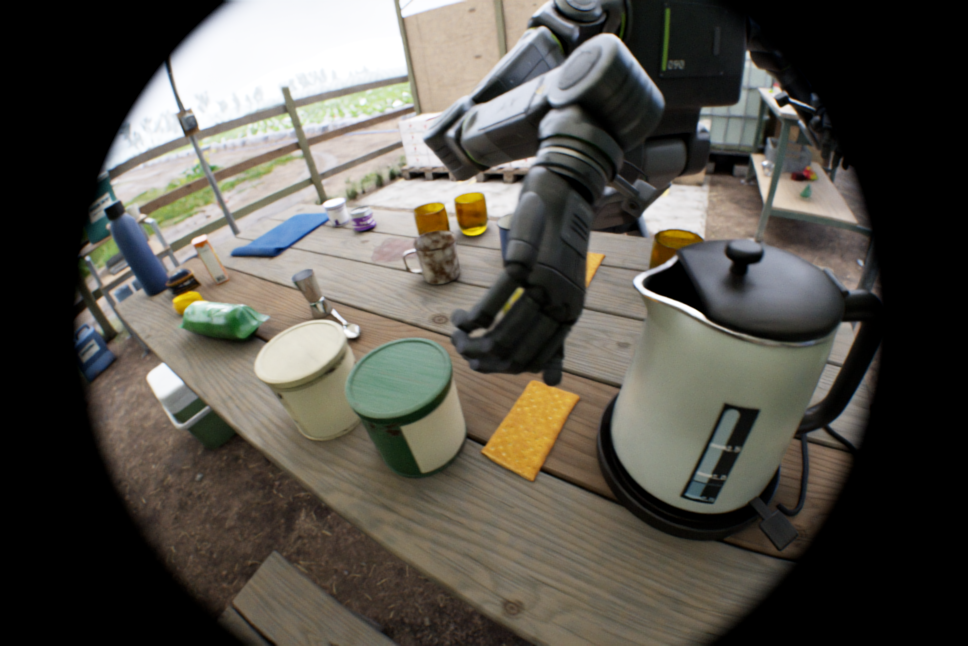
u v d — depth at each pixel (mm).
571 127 237
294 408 390
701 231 2220
